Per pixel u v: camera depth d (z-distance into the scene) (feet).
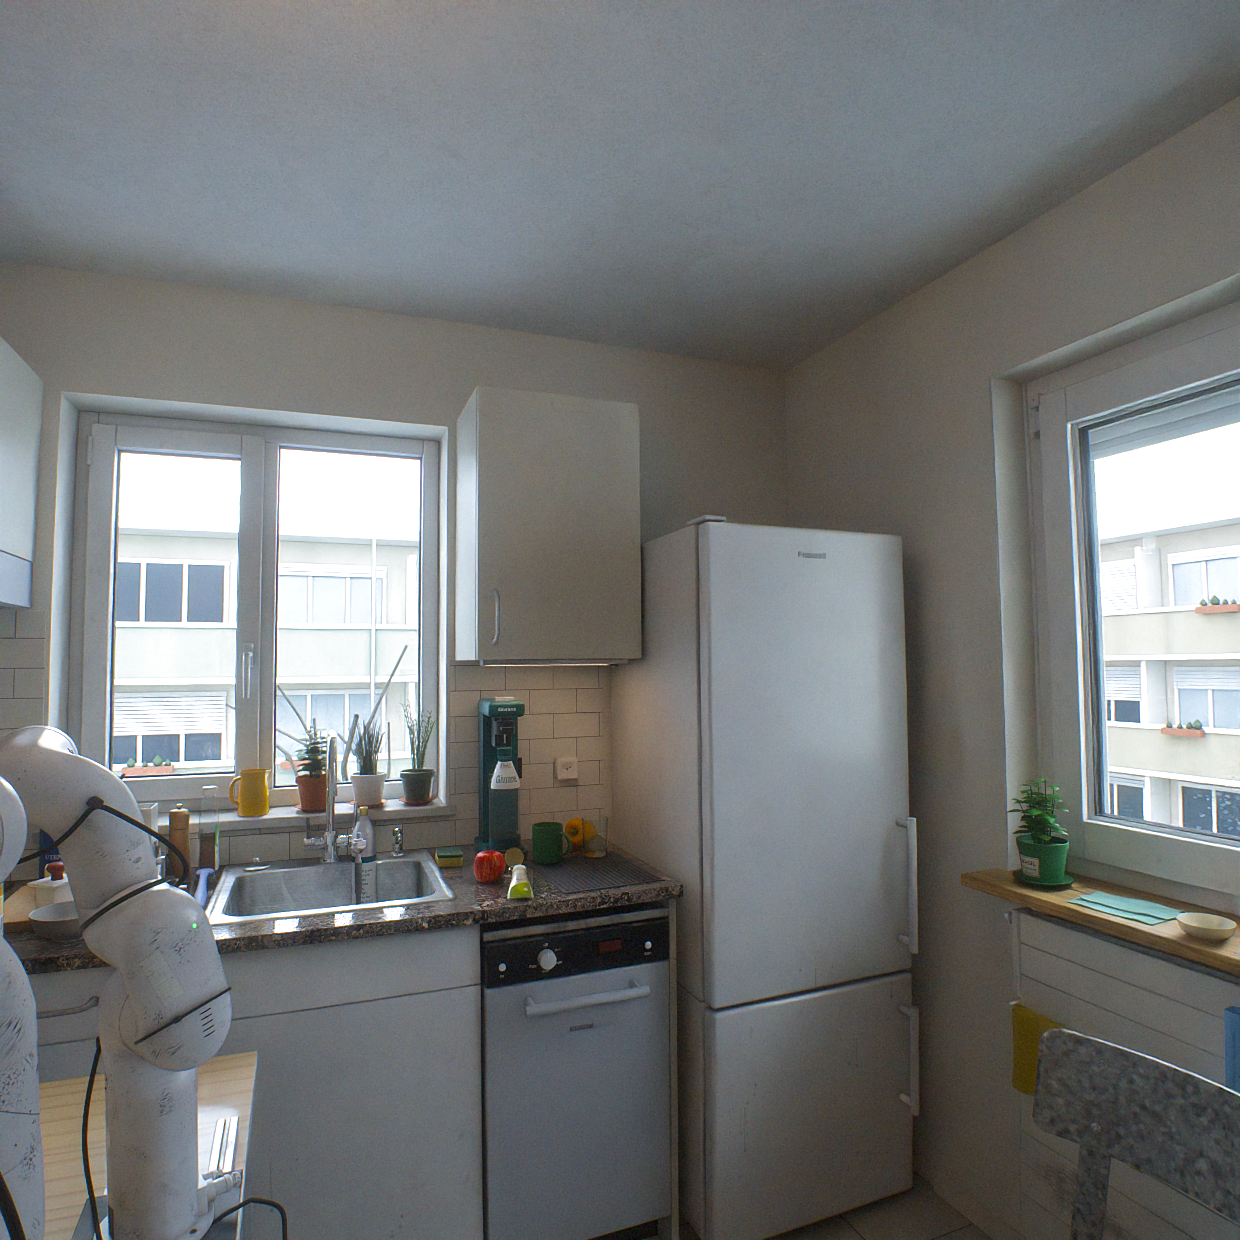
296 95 4.476
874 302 7.265
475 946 5.491
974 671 6.382
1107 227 5.269
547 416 6.786
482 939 5.582
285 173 5.217
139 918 2.508
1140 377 5.385
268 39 4.043
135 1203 2.639
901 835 6.557
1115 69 4.266
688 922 6.207
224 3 3.793
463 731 7.411
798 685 6.250
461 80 4.397
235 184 5.319
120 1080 2.678
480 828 7.226
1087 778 5.821
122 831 2.662
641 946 5.906
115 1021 2.656
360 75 4.334
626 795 7.475
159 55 4.115
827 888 6.248
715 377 8.707
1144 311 5.035
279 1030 4.982
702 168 5.250
